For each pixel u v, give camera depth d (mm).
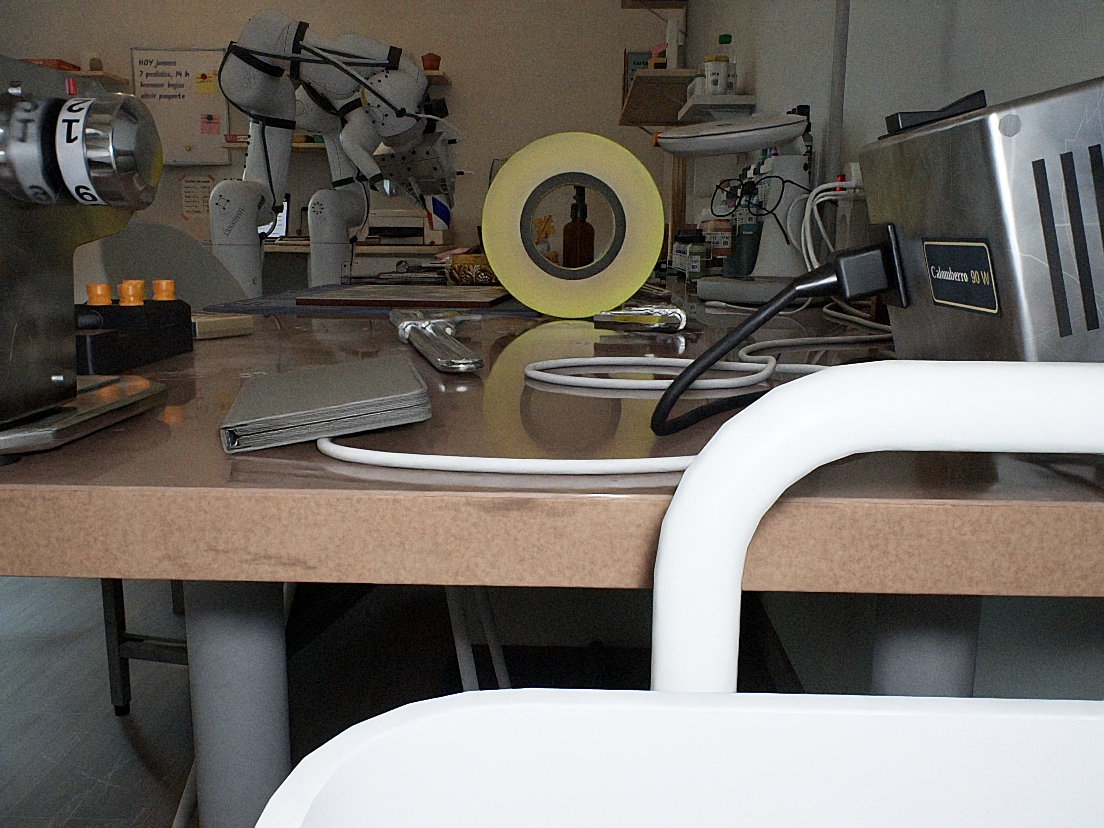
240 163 4493
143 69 4417
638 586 293
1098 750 209
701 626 219
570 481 303
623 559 292
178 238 1283
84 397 372
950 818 212
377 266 3930
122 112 338
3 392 312
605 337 725
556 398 455
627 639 1923
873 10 1267
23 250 322
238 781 600
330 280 1975
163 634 1611
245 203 1617
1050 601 774
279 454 337
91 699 1697
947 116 327
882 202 334
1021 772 210
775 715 211
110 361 513
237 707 591
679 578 219
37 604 2124
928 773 211
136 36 4400
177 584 1687
